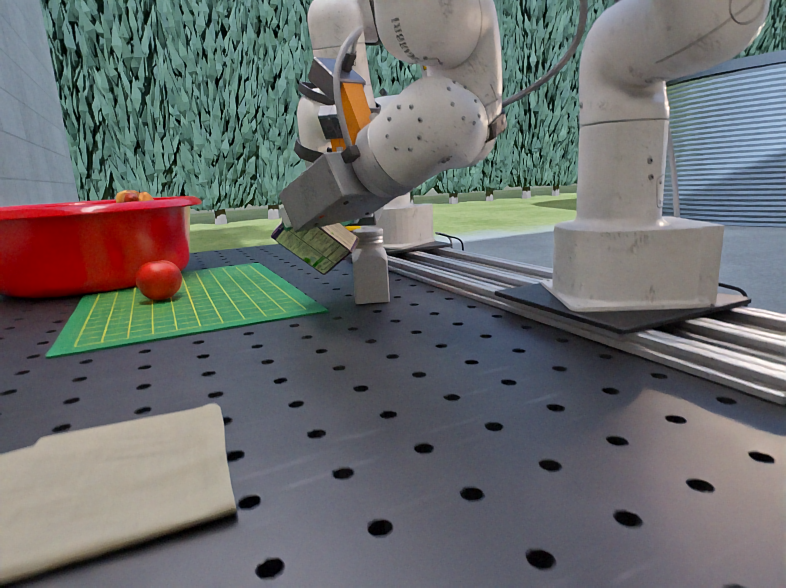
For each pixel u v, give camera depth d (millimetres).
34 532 235
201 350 501
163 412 367
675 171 575
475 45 446
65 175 3813
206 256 1165
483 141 464
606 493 250
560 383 380
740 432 299
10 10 2802
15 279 750
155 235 821
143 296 755
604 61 451
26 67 2991
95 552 222
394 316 585
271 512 250
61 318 659
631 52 417
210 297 724
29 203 2497
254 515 248
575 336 484
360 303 647
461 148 432
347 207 519
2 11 2600
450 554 216
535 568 206
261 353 483
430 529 232
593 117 472
